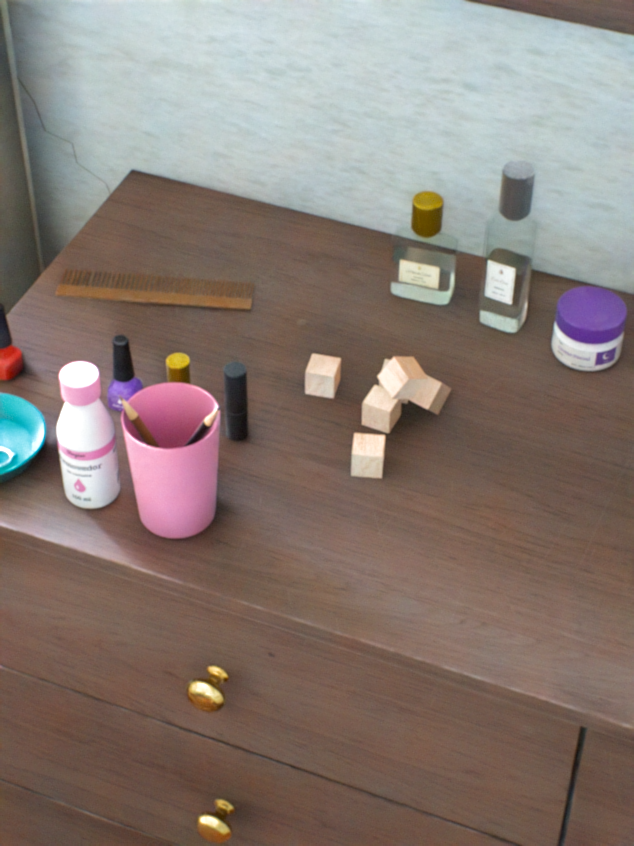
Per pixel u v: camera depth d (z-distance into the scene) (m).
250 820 1.483
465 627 1.247
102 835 1.606
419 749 1.315
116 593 1.337
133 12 1.550
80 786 1.561
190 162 1.642
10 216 1.694
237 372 1.344
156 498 1.276
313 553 1.300
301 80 1.527
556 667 1.220
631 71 1.391
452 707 1.264
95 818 1.590
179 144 1.632
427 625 1.248
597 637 1.241
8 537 1.327
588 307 1.443
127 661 1.394
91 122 1.658
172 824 1.541
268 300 1.525
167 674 1.384
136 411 1.284
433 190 1.549
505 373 1.454
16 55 1.639
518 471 1.367
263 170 1.612
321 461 1.374
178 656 1.361
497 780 1.302
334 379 1.417
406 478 1.360
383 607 1.260
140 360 1.463
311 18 1.479
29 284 1.764
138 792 1.527
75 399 1.259
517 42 1.415
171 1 1.526
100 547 1.303
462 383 1.444
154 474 1.255
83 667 1.427
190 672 1.369
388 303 1.523
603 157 1.455
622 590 1.274
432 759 1.317
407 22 1.444
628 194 1.470
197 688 1.327
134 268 1.557
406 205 1.573
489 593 1.271
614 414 1.417
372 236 1.596
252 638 1.305
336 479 1.359
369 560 1.295
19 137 1.652
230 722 1.394
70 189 1.728
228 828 1.457
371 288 1.538
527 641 1.237
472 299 1.527
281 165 1.600
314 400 1.427
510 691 1.208
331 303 1.522
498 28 1.413
